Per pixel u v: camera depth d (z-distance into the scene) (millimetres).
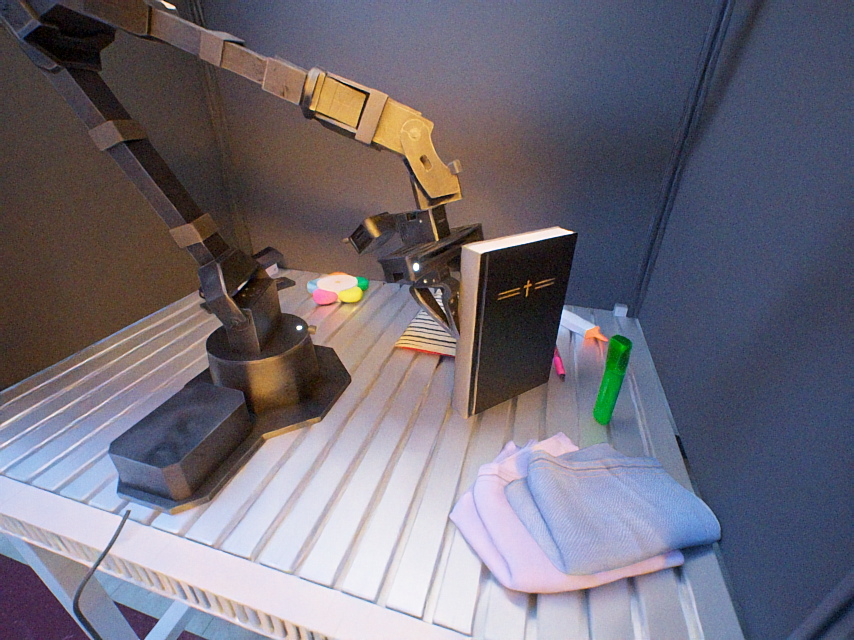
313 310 759
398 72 673
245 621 336
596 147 641
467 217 754
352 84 366
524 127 657
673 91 581
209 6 710
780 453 294
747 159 412
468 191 731
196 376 551
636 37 565
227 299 429
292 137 779
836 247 270
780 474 290
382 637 295
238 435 437
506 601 315
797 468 274
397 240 817
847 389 243
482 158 698
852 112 275
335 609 311
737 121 449
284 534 361
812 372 274
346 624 302
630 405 521
